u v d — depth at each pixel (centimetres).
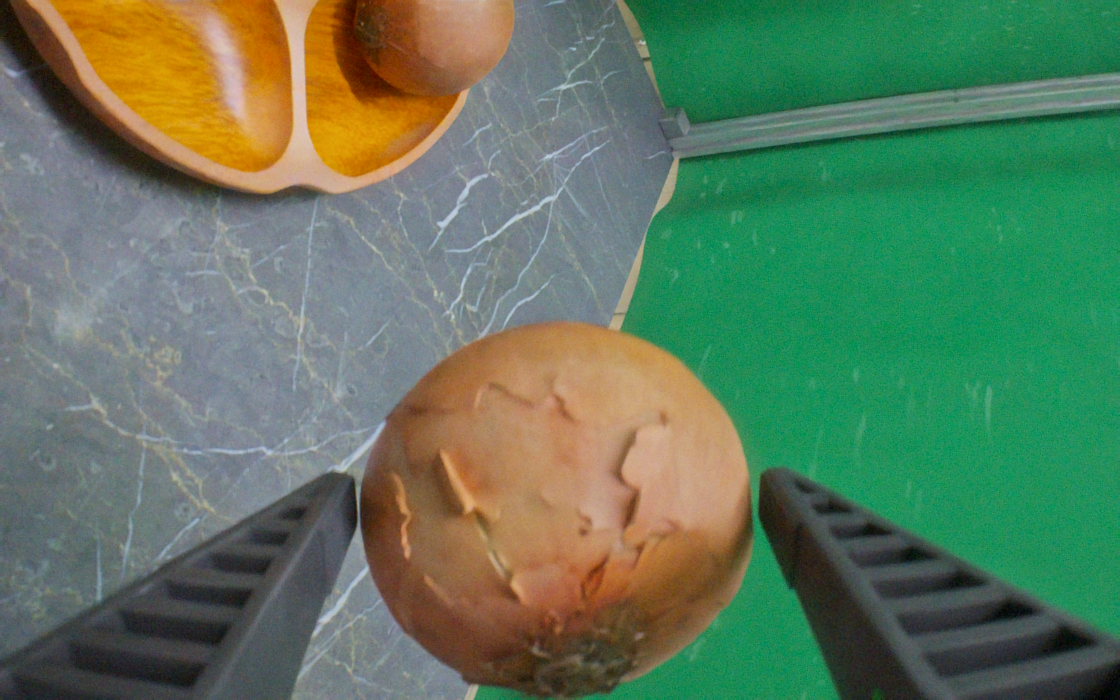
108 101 23.8
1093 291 46.7
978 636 9.3
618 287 61.5
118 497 26.2
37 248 24.1
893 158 63.5
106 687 7.5
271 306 33.9
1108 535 36.1
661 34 67.8
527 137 52.3
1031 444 41.6
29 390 23.4
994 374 45.6
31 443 23.3
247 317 32.7
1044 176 54.2
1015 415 43.3
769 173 68.0
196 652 8.6
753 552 44.1
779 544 14.2
